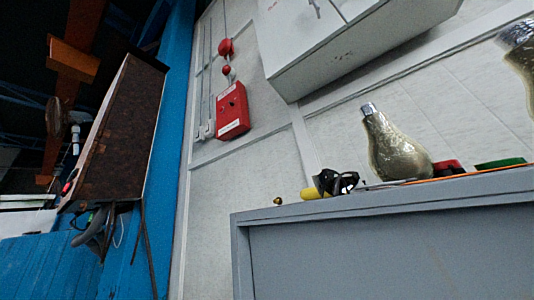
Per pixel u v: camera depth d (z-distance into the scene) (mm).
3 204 1624
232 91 873
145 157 844
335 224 178
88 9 1770
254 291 219
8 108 4799
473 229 121
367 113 376
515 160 258
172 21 1702
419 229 138
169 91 1333
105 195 660
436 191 121
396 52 496
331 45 441
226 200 782
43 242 1318
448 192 118
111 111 789
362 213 147
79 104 4912
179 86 1451
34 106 4140
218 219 779
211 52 1373
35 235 1299
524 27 227
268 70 531
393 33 435
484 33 375
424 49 437
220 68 1249
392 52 504
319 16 448
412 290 131
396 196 135
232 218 243
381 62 516
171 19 1784
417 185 129
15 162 6852
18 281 1174
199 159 1015
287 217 191
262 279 212
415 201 127
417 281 131
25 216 1691
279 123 685
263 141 741
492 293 109
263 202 645
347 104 546
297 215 183
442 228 130
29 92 4184
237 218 236
